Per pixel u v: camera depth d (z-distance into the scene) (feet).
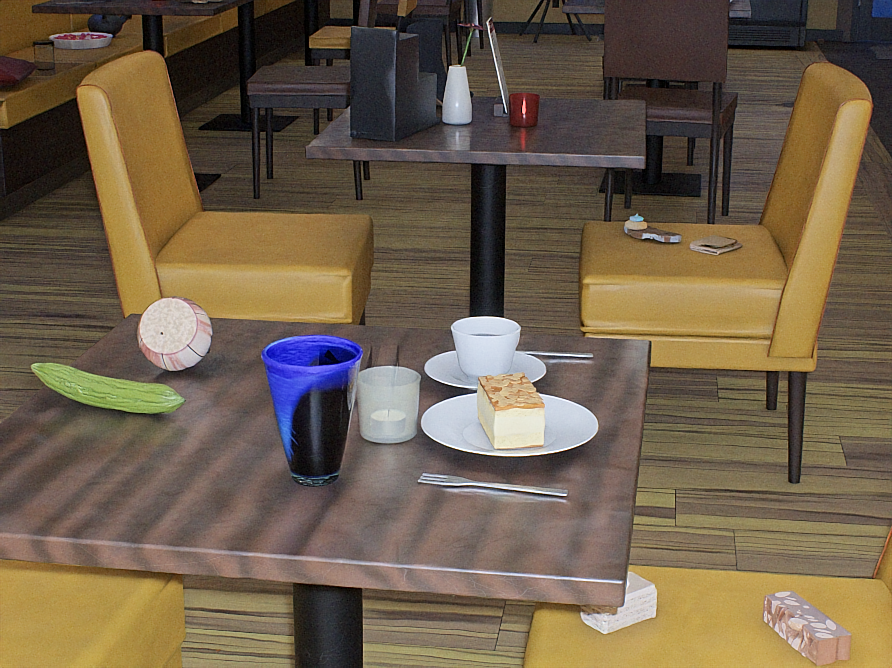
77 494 5.114
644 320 11.162
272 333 6.761
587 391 6.082
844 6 35.745
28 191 19.840
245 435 5.622
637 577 6.304
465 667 8.945
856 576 10.058
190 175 12.854
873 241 18.331
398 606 9.646
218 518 4.944
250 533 4.840
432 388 6.106
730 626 6.215
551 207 19.883
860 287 16.469
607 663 5.935
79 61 21.366
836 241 10.829
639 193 20.596
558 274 16.885
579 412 5.699
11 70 18.994
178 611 6.823
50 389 6.071
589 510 5.017
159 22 20.290
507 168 22.163
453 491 5.156
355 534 4.837
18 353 14.254
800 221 11.364
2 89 19.049
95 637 6.105
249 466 5.349
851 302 15.941
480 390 5.640
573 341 6.677
